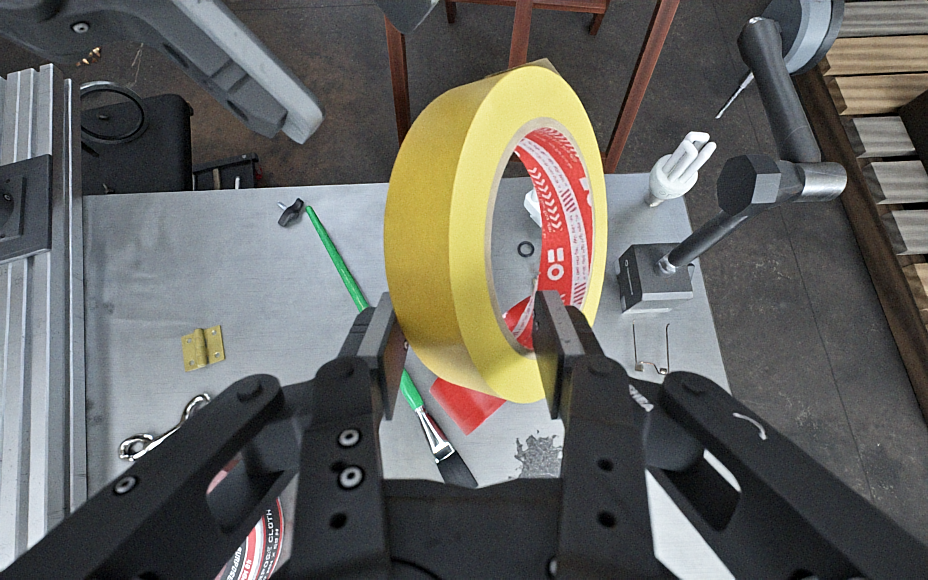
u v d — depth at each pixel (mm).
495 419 400
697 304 434
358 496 57
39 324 397
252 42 90
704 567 357
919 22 1504
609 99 1585
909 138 1342
